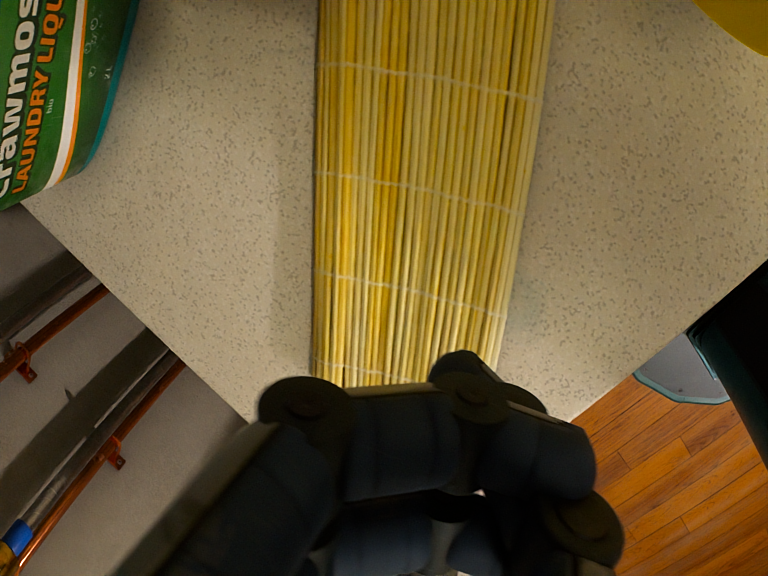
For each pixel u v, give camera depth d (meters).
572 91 0.192
